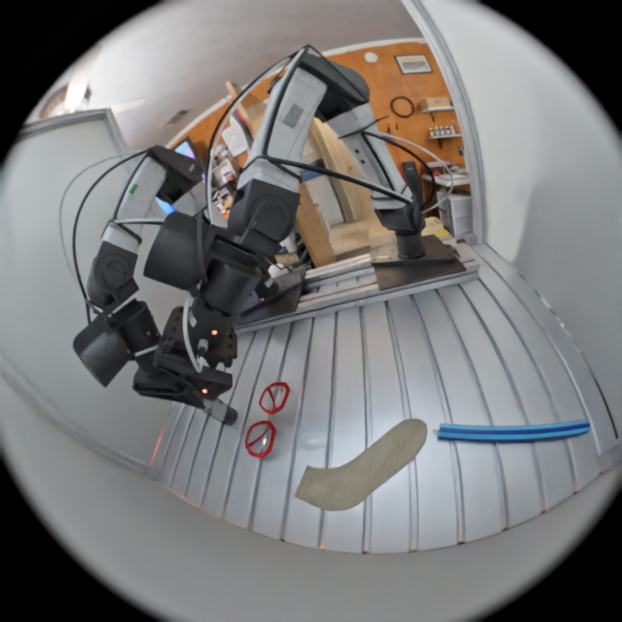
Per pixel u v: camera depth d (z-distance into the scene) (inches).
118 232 6.62
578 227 4.78
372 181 12.18
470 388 9.32
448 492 5.96
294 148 7.21
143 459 11.60
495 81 4.25
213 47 17.02
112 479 4.98
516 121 5.40
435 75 35.49
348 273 21.79
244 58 27.53
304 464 9.85
